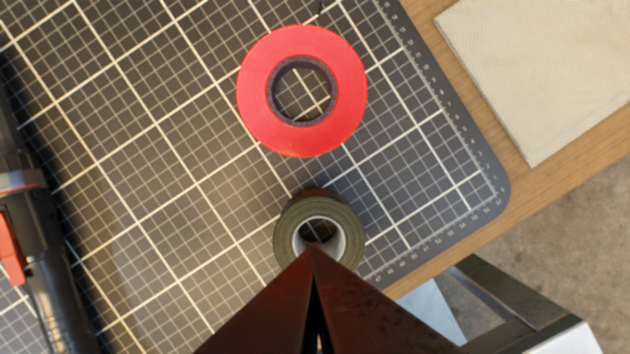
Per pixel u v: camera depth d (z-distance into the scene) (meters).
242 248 0.250
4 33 0.242
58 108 0.245
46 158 0.247
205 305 0.253
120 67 0.243
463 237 0.249
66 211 0.249
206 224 0.249
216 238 0.250
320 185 0.247
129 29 0.242
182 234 0.250
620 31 0.240
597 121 0.246
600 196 1.133
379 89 0.243
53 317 0.223
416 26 0.244
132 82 0.244
